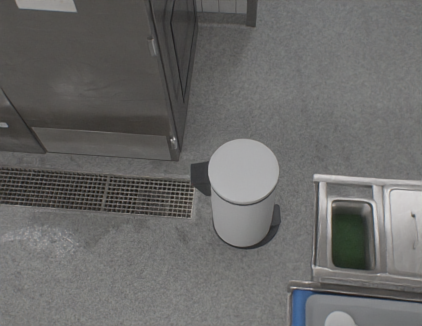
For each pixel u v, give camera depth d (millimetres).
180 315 2588
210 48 3311
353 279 1696
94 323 2592
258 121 3060
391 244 1736
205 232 2771
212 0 3209
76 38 2087
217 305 2602
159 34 2147
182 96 2882
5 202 2908
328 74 3182
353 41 3280
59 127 2729
